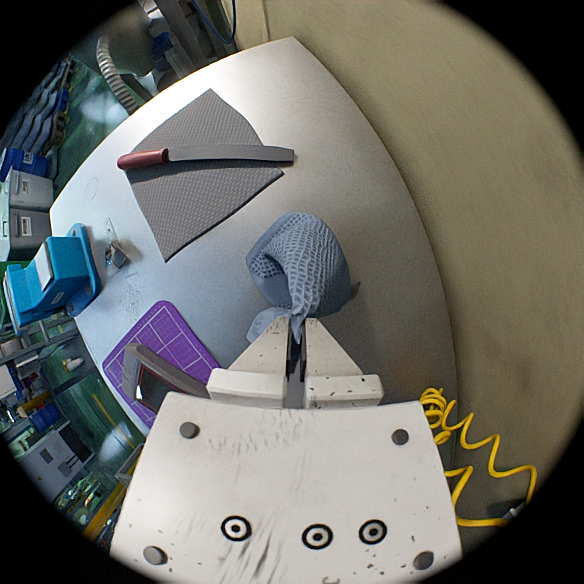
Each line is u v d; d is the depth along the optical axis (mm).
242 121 248
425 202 246
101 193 271
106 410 1482
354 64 180
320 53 216
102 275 293
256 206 268
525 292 121
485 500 159
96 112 1016
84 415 1569
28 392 491
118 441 1570
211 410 61
